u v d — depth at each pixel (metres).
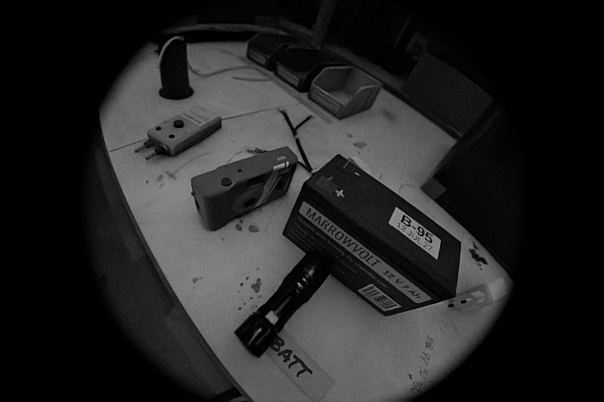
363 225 0.153
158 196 0.216
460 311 0.236
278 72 0.488
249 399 0.134
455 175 0.319
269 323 0.146
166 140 0.238
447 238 0.172
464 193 0.320
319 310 0.194
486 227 0.314
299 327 0.180
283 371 0.154
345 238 0.171
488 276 0.290
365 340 0.187
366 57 0.938
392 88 0.721
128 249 0.840
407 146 0.473
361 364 0.172
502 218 0.288
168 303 0.772
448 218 0.348
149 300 0.753
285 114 0.385
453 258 0.159
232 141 0.305
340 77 0.508
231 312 0.171
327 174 0.177
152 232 0.191
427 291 0.150
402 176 0.384
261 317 0.155
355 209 0.160
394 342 0.193
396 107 0.631
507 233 0.289
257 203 0.230
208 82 0.397
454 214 0.347
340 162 0.192
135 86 0.327
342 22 4.332
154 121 0.285
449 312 0.231
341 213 0.157
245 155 0.295
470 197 0.315
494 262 0.316
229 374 0.142
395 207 0.175
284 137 0.349
